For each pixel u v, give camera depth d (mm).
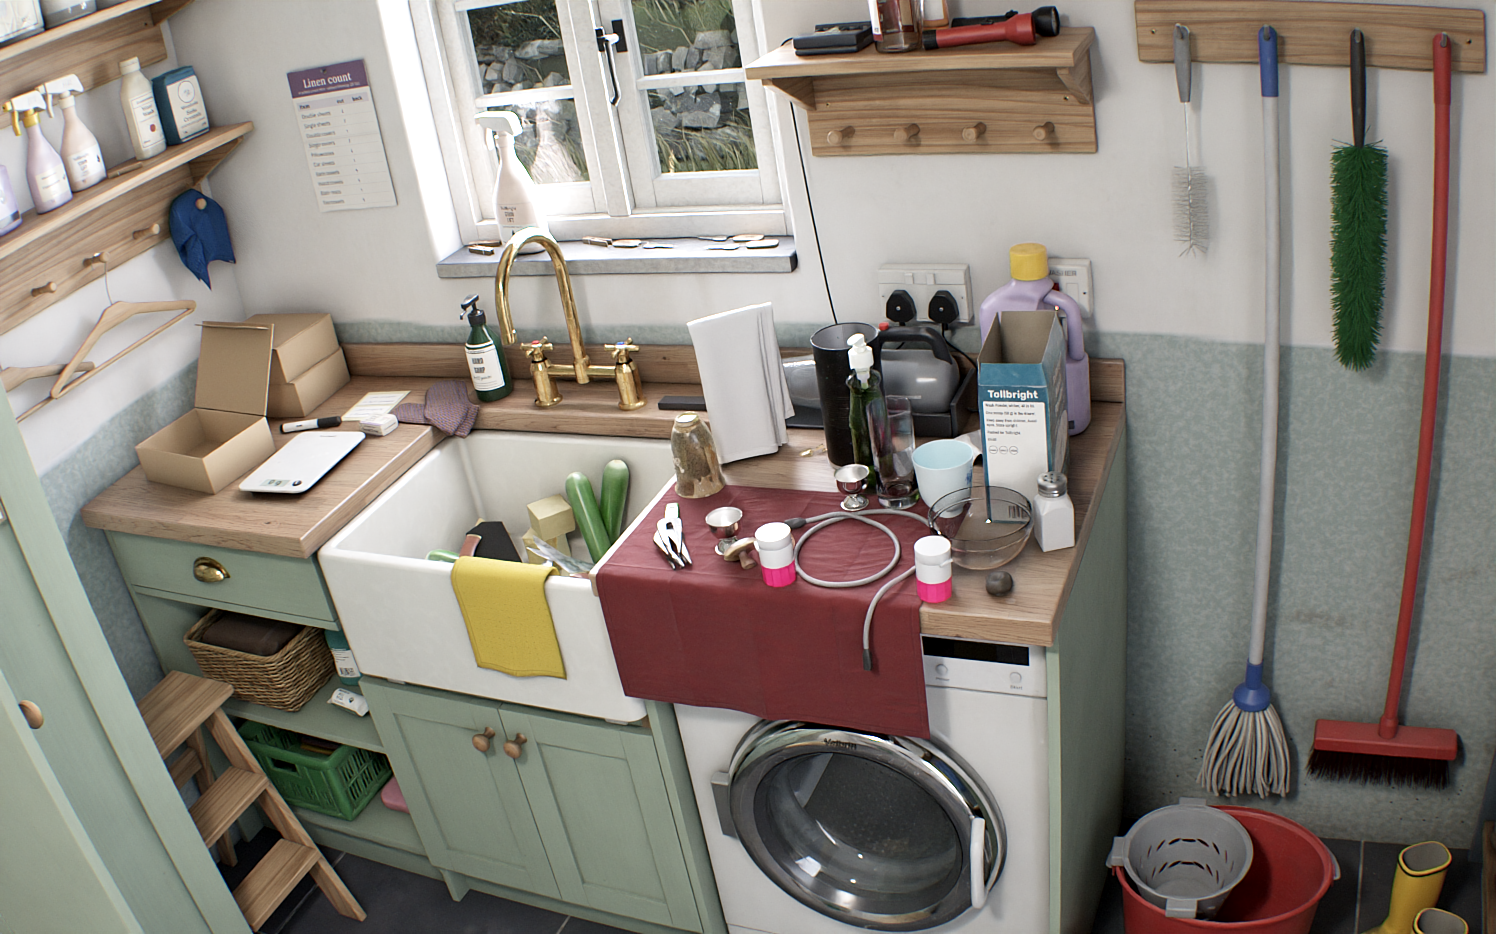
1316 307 1845
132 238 2416
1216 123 1774
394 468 2293
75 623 1772
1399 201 1710
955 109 1910
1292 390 1927
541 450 2374
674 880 2191
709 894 2206
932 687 1799
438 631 2073
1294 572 2078
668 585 1787
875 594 1681
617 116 2288
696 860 2150
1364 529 1985
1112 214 1912
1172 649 2251
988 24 1691
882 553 1767
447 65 2367
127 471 2480
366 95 2336
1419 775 2075
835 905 2053
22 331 2200
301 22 2316
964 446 1814
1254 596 2037
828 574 1743
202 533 2189
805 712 1805
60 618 1744
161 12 2361
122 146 2381
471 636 2026
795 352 2240
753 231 2272
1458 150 1633
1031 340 1837
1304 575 2072
